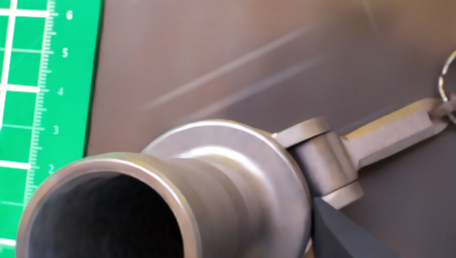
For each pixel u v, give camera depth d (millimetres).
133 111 173
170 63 171
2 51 182
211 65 168
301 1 163
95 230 91
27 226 72
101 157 70
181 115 169
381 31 158
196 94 169
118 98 174
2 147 179
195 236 67
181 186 70
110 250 96
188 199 69
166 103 171
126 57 175
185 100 169
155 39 173
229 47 167
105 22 177
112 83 175
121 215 102
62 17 178
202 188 82
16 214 177
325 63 161
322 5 162
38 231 74
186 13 171
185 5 171
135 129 172
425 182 153
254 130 124
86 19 176
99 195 88
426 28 155
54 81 177
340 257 103
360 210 156
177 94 170
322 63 161
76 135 174
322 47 161
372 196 156
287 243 121
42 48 179
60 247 80
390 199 155
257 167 123
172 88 171
